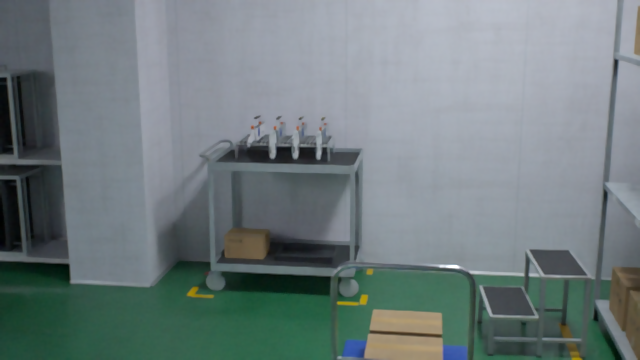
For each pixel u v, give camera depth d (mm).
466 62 5018
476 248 5281
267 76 5220
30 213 5587
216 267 4920
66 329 4414
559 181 5103
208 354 4097
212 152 5393
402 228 5323
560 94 4980
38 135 5455
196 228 5535
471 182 5186
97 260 5090
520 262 5260
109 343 4232
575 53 4911
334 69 5147
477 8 4934
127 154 4897
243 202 5442
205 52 5243
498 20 4932
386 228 5339
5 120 5227
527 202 5163
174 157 5440
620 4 4148
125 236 5024
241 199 5439
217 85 5282
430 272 5329
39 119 5432
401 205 5288
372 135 5209
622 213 5092
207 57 5249
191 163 5432
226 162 4892
